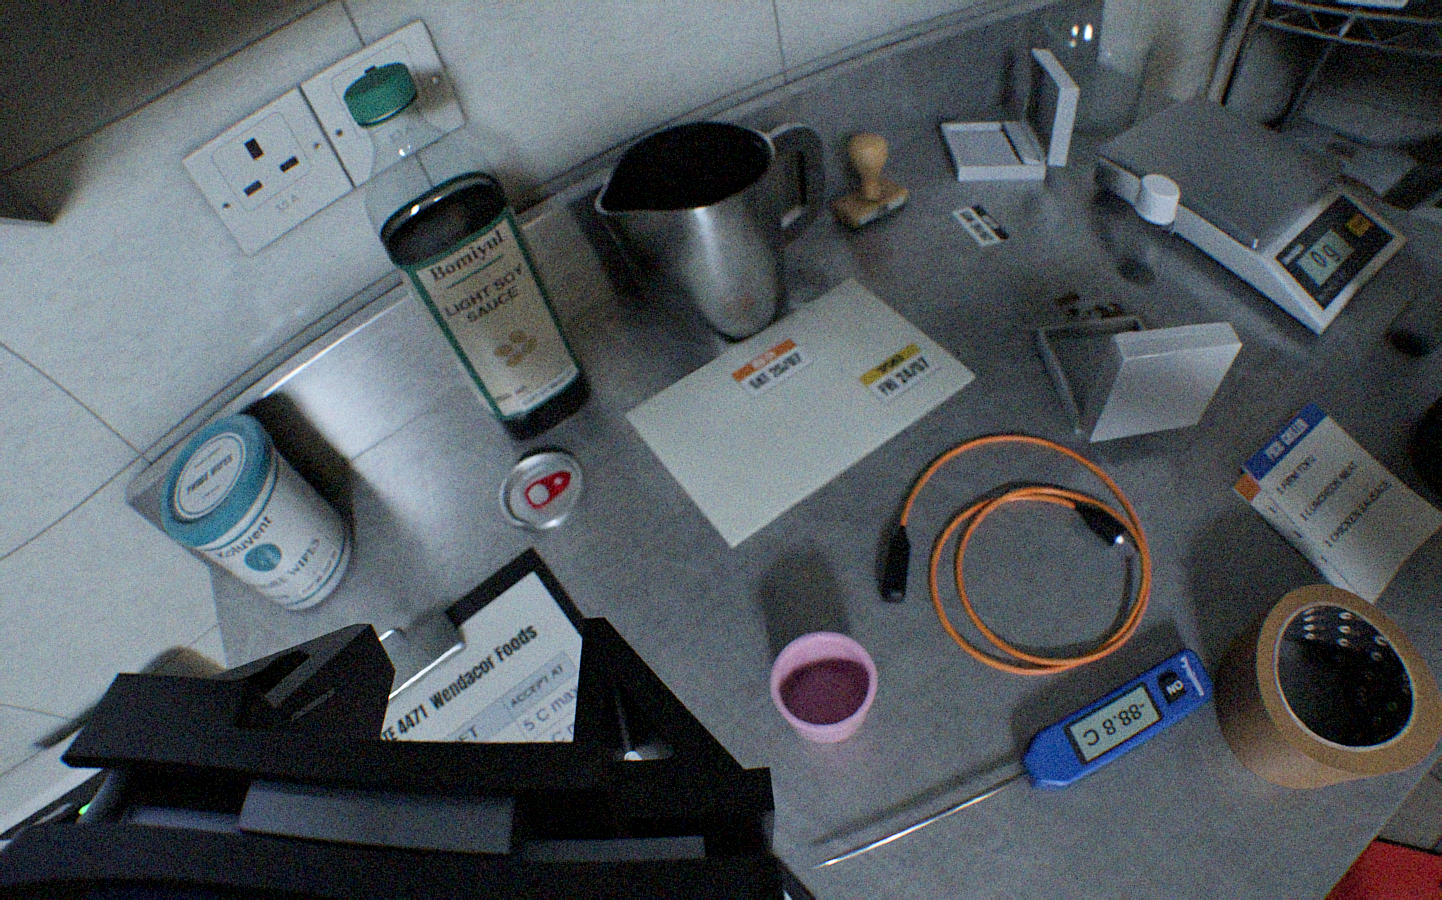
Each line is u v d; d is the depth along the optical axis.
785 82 0.563
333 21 0.339
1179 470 0.405
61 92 0.282
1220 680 0.325
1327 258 0.444
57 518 0.416
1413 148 1.050
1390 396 0.400
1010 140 0.602
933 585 0.392
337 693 0.120
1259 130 0.509
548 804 0.085
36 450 0.380
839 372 0.487
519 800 0.084
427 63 0.387
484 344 0.420
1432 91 0.994
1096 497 0.407
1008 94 0.662
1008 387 0.462
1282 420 0.408
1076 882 0.292
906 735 0.353
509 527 0.465
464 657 0.413
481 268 0.383
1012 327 0.490
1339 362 0.424
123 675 0.092
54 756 0.471
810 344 0.505
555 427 0.506
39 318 0.336
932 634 0.381
